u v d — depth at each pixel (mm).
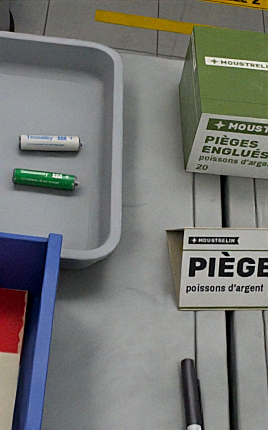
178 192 614
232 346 547
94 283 553
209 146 607
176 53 2313
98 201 588
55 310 536
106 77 658
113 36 2320
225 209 624
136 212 596
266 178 634
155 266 569
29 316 527
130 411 500
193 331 542
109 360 519
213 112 584
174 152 638
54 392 501
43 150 613
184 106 649
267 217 611
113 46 2293
